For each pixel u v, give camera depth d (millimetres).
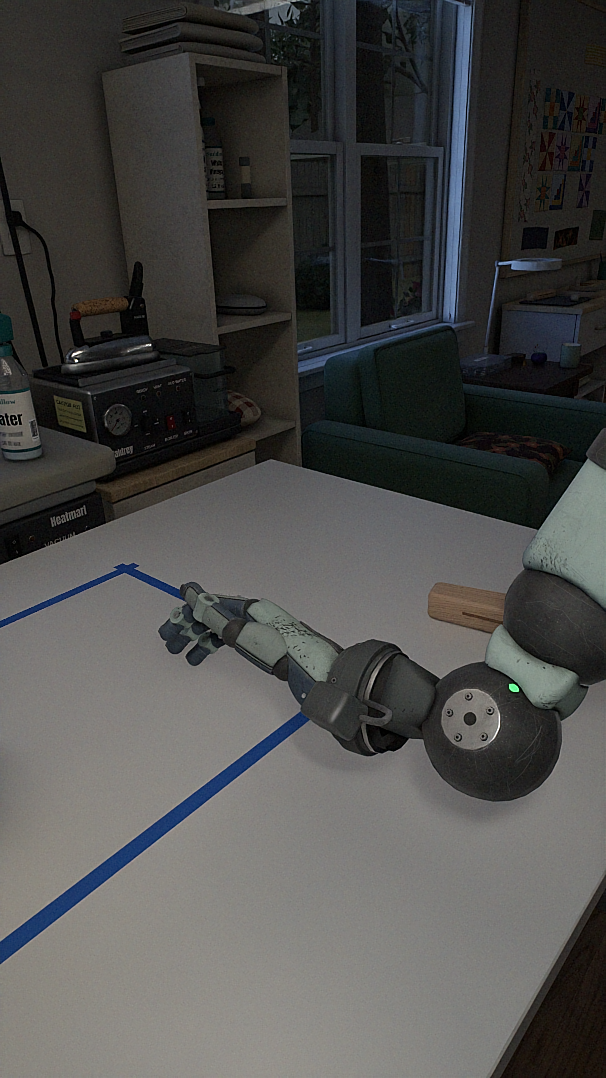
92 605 912
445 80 2853
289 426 2021
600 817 573
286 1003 450
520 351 3494
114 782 629
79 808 603
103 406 1383
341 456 2265
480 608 810
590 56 3500
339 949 481
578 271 4152
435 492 2073
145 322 1540
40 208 1660
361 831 570
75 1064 422
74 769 645
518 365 3123
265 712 707
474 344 3423
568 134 3535
